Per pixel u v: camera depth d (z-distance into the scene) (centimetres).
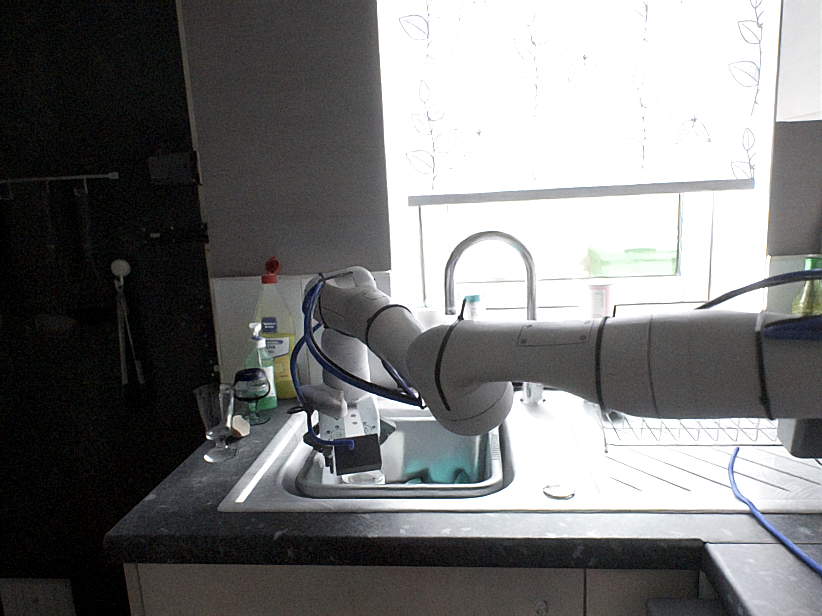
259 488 90.9
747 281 129.5
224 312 133.7
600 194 124.2
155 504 87.0
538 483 88.0
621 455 97.1
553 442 101.9
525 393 120.6
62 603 163.4
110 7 131.4
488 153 124.9
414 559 75.2
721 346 45.7
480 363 55.4
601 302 130.4
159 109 134.8
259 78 123.7
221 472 96.3
